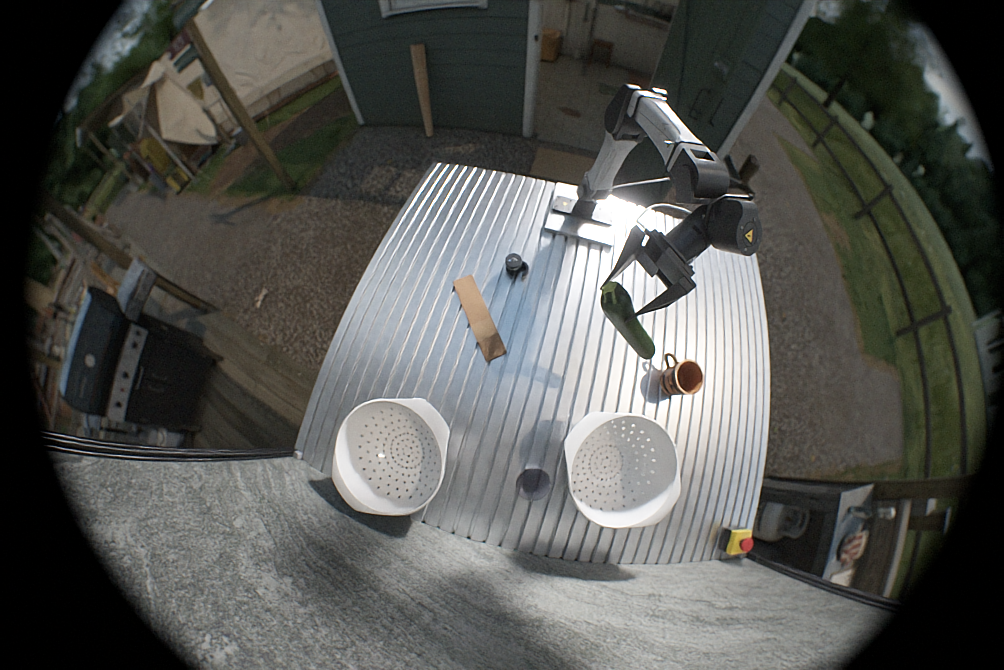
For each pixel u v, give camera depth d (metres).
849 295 1.790
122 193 3.015
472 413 0.614
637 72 3.374
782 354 1.517
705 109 0.961
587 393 0.628
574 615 0.252
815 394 1.367
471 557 0.397
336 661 0.079
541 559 0.444
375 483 0.475
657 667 0.119
